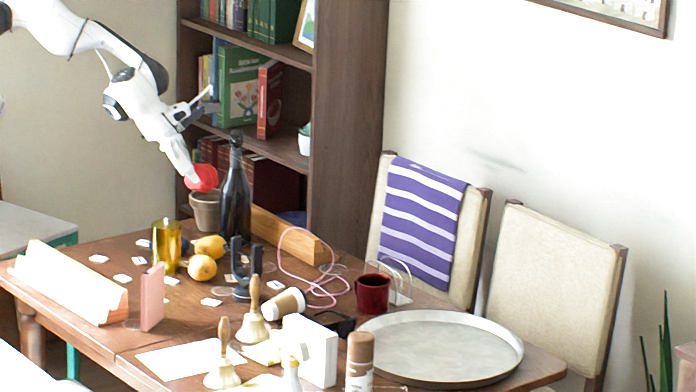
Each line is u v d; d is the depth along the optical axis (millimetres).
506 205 4456
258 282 3887
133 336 3913
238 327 3988
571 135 4618
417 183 4684
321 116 5072
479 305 5050
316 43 4979
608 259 4168
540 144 4720
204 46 5638
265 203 5504
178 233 4266
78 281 4094
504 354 3903
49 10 4120
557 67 4614
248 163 5444
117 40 4170
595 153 4559
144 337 3911
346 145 5172
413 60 5085
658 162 4387
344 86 5097
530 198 4792
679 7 4239
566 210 4686
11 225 4534
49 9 4121
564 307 4297
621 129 4469
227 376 3673
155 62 4166
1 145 5321
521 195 4819
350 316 3981
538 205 4771
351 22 5042
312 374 3713
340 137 5146
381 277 4134
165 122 4077
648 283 4492
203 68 5610
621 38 4411
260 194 5479
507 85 4782
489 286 4999
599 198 4578
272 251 4465
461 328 4034
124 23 5488
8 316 5340
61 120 5438
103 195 5629
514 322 4439
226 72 5451
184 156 4054
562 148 4655
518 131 4781
